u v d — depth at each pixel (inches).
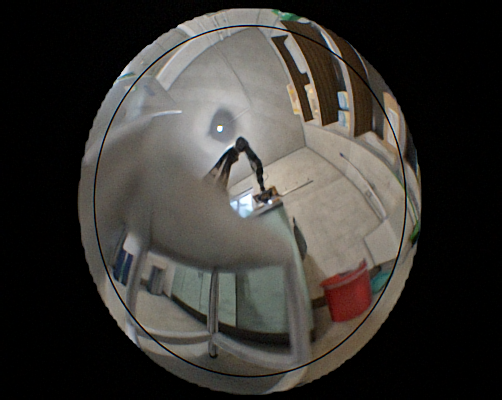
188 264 12.06
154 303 14.09
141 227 3.19
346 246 23.99
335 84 13.34
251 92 47.04
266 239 5.52
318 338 5.37
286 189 56.45
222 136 68.78
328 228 32.59
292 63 17.69
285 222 22.65
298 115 57.34
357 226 24.12
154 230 6.02
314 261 29.19
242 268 12.06
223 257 11.00
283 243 8.28
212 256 10.75
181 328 9.41
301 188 53.45
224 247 3.76
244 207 4.83
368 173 20.72
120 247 18.05
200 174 3.07
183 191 2.29
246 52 24.77
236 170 92.63
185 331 8.95
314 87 16.77
